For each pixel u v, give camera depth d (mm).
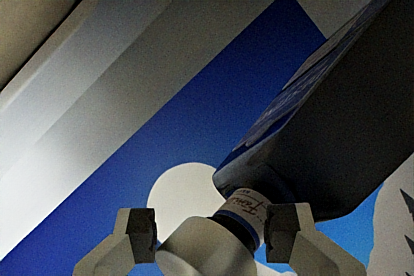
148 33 393
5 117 347
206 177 408
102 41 354
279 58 374
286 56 373
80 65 362
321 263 122
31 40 337
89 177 431
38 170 442
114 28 349
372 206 385
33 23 321
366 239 392
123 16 343
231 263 139
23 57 349
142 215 146
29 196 451
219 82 388
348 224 392
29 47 343
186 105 398
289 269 411
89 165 431
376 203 384
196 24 384
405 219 382
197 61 390
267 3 369
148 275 441
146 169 418
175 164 411
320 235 125
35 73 325
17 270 469
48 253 457
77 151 430
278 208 137
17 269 469
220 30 381
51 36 316
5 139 381
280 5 365
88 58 362
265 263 415
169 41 391
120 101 411
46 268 462
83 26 314
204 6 379
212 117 395
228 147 398
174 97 398
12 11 294
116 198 430
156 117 405
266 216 153
